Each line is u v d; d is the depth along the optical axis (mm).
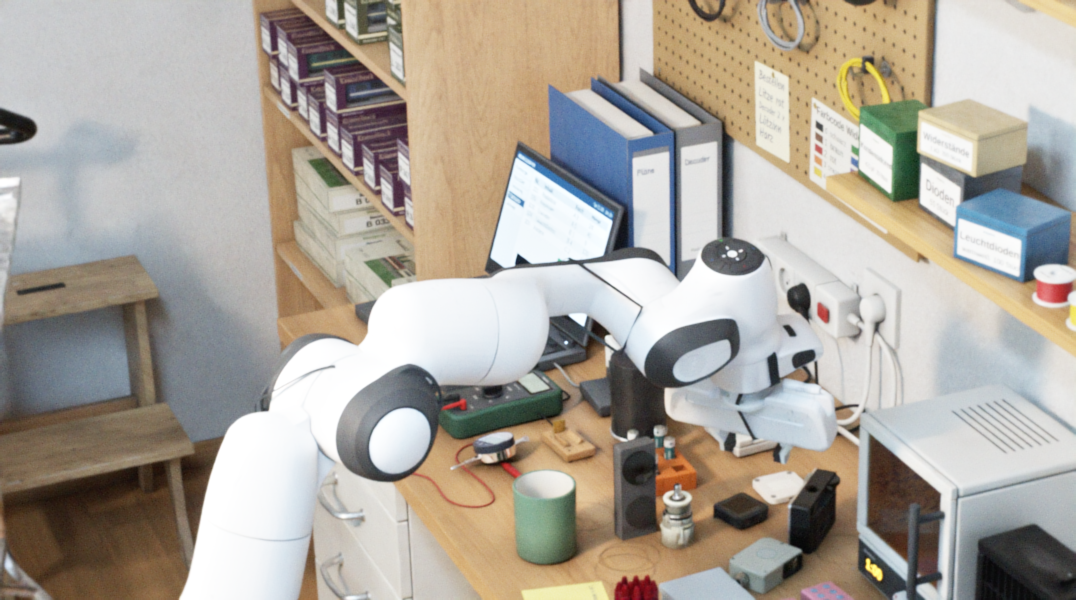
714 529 3064
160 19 4516
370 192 4071
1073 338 2436
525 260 3677
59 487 4780
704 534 3053
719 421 2772
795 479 3159
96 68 4503
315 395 2382
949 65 2950
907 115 2806
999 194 2635
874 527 2919
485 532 3074
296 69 4346
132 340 4602
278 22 4483
